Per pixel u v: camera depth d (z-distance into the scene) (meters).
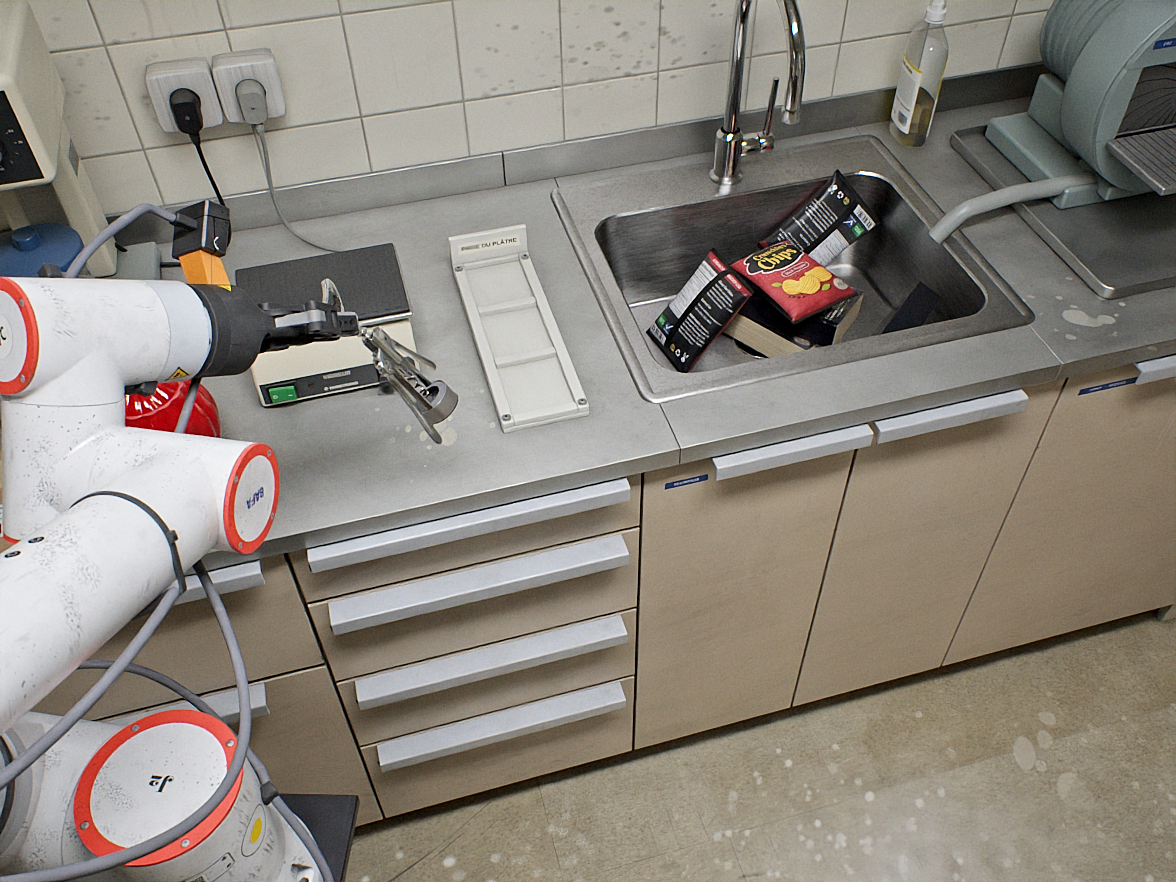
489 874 1.807
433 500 1.211
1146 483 1.677
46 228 1.287
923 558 1.651
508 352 1.372
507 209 1.607
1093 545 1.778
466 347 1.391
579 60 1.540
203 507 0.697
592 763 1.943
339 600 1.320
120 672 0.595
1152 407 1.523
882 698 2.026
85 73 1.364
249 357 0.849
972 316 1.417
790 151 1.701
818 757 1.945
